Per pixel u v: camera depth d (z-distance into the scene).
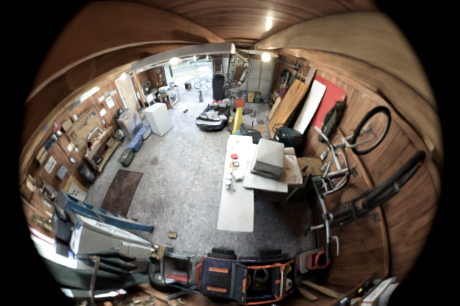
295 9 0.201
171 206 2.306
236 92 5.244
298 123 2.985
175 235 1.880
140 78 4.345
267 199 2.063
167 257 1.289
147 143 3.634
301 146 2.799
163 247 1.429
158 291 0.818
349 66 0.566
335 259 1.053
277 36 0.735
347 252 0.885
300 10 0.194
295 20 0.325
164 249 1.410
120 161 2.722
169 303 0.598
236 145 2.045
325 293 0.596
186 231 1.988
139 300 0.405
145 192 2.463
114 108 3.304
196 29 0.564
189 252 1.720
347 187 1.322
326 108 1.892
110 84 2.678
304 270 1.227
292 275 1.053
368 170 0.927
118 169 2.856
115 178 2.624
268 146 1.608
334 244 1.240
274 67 4.489
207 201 2.433
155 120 3.367
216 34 1.092
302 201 2.386
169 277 0.996
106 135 2.807
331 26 0.157
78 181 1.810
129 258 0.790
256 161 1.459
